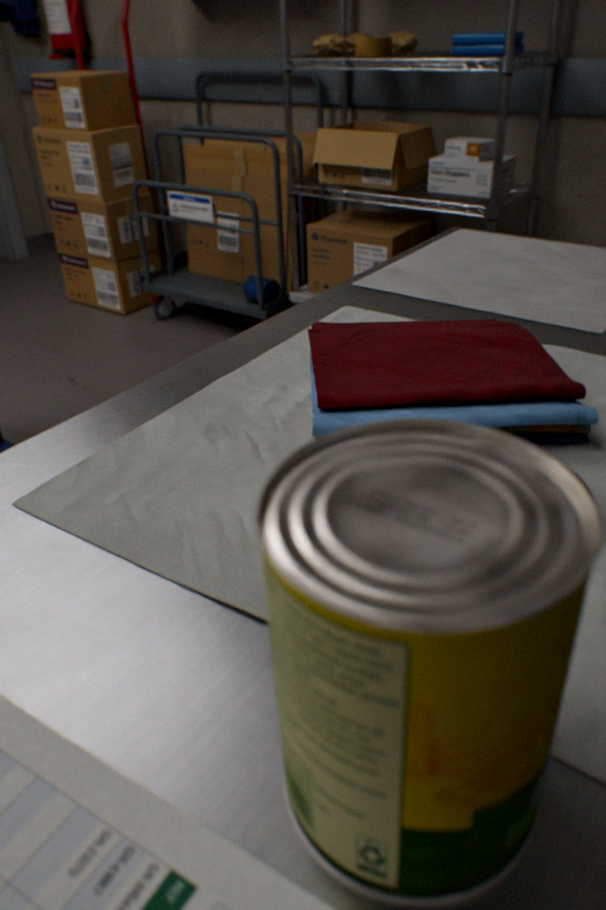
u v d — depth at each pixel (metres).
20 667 0.258
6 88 3.529
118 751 0.227
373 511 0.164
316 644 0.147
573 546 0.150
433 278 0.614
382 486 0.172
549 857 0.194
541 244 0.692
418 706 0.143
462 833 0.169
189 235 2.976
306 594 0.140
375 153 2.200
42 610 0.282
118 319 3.038
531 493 0.167
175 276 3.007
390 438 0.190
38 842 0.201
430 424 0.193
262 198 2.696
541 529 0.156
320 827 0.186
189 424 0.407
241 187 2.736
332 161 2.288
